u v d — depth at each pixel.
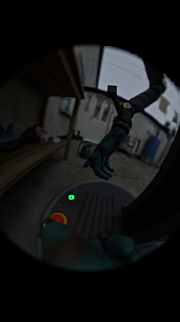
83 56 0.574
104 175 0.154
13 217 0.144
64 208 0.159
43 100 0.562
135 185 0.709
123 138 0.169
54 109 0.882
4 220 0.105
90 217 0.152
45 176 0.498
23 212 0.194
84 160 1.007
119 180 0.746
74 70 0.197
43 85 0.330
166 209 0.058
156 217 0.069
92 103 1.967
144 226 0.080
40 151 0.347
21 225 0.138
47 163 0.670
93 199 0.218
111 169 0.194
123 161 1.540
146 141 2.410
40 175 0.484
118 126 0.157
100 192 0.257
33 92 0.371
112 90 0.092
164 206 0.066
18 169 0.169
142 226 0.085
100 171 0.173
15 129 0.380
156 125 2.061
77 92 0.407
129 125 0.152
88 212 0.165
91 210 0.175
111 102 2.020
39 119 0.661
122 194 0.266
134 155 2.493
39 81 0.266
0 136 0.188
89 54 0.658
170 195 0.064
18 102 0.290
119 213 0.174
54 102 0.789
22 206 0.216
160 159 2.659
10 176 0.129
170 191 0.067
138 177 0.947
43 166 0.602
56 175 0.558
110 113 2.223
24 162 0.214
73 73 0.214
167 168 0.092
